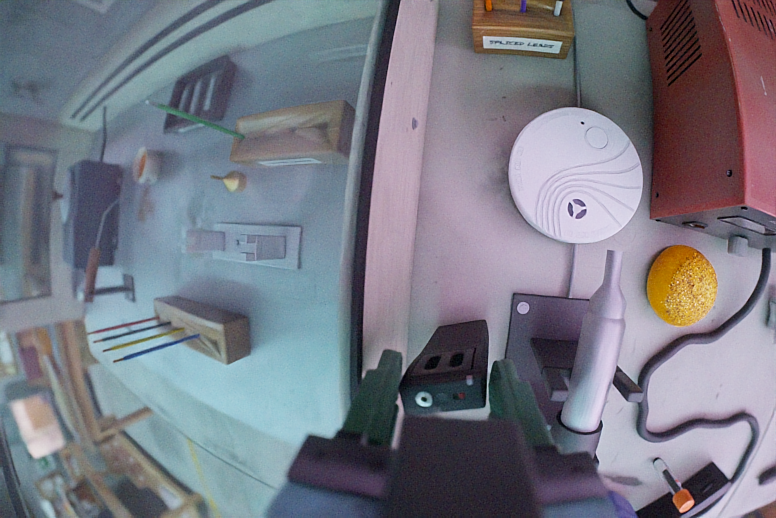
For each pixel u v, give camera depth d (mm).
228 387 317
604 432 241
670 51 165
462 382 140
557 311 240
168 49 232
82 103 259
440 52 249
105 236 347
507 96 241
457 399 140
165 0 149
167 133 293
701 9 108
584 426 152
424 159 258
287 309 288
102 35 140
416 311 267
